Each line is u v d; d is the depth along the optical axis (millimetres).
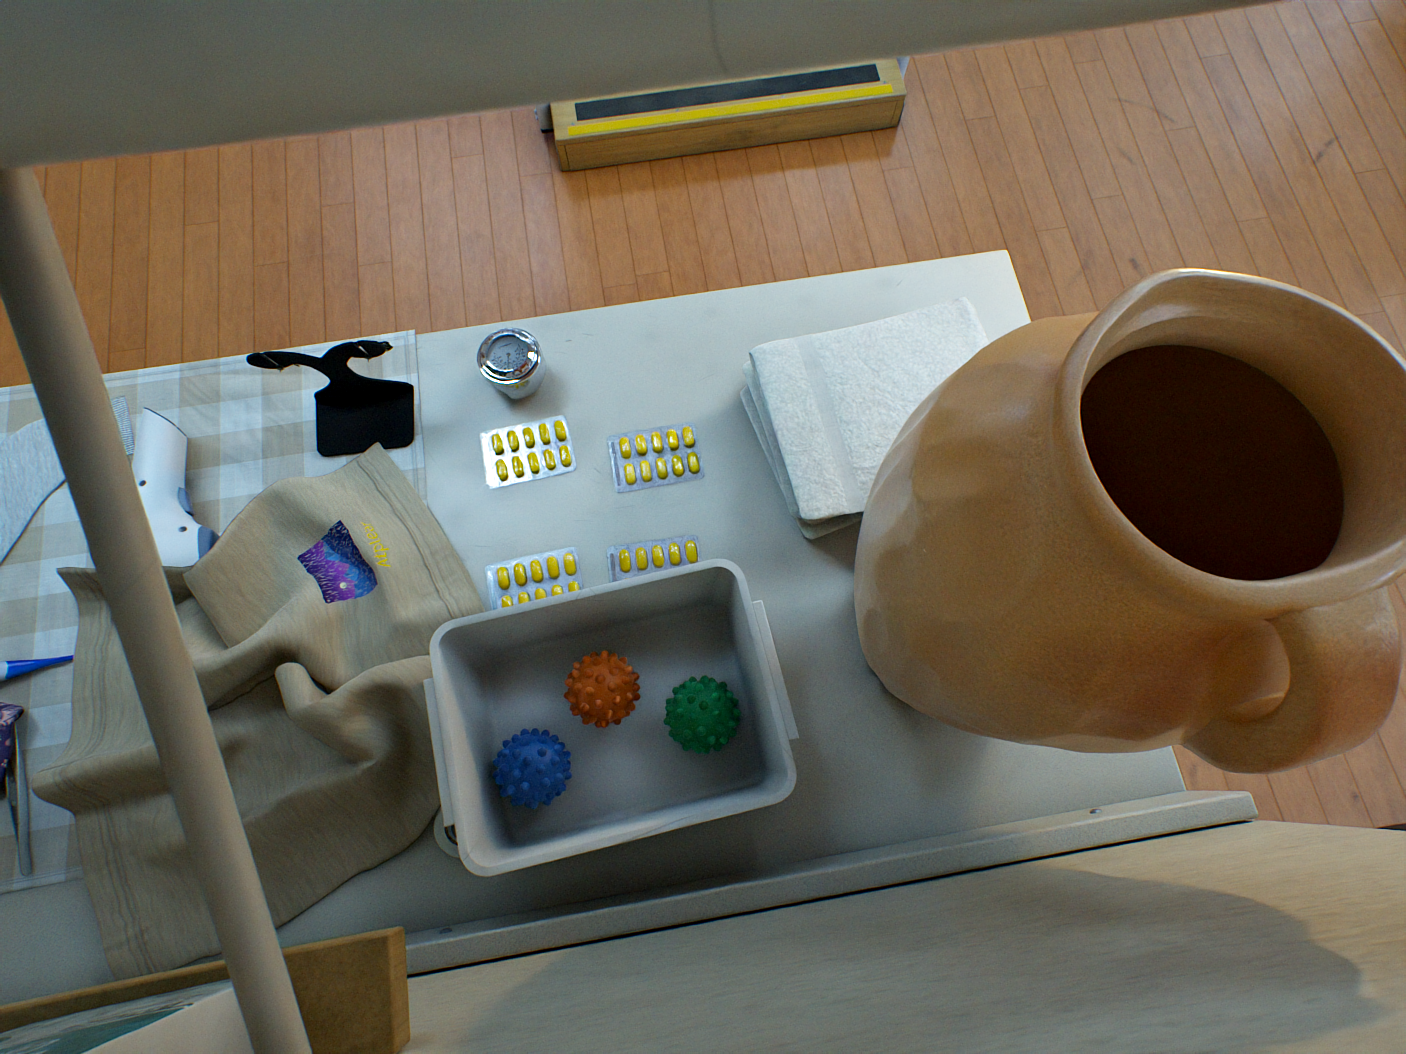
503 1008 394
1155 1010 244
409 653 648
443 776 547
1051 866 518
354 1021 340
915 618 379
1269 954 278
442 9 95
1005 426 332
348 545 663
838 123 1846
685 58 104
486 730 629
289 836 600
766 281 1766
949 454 352
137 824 613
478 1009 401
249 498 698
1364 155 1872
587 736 640
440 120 1890
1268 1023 222
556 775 586
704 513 698
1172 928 328
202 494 699
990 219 1818
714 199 1829
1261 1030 218
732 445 717
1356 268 1784
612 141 1783
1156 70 1945
